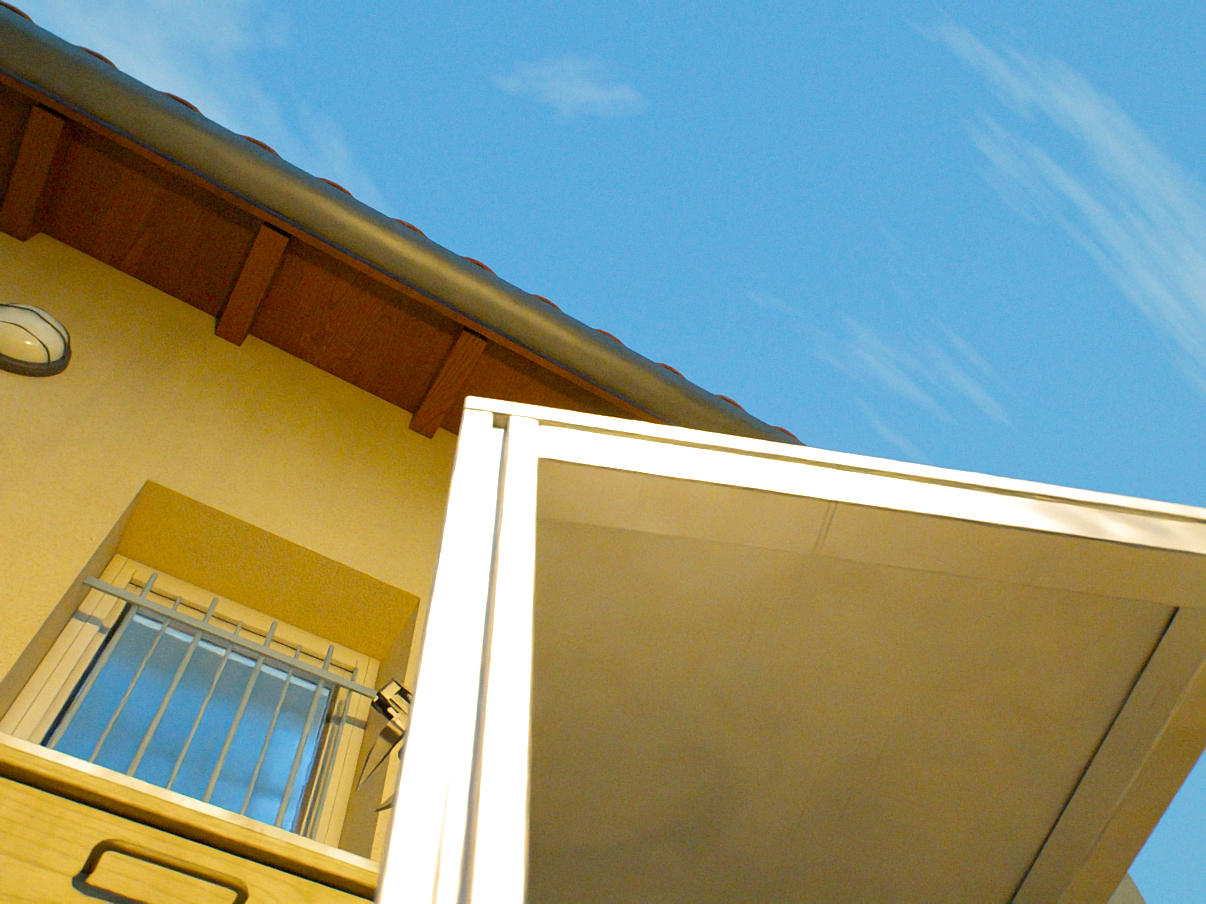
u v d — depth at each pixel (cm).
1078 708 63.4
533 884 68.9
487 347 267.5
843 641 59.9
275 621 194.6
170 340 239.9
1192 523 56.9
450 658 34.3
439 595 37.2
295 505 214.3
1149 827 63.4
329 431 245.6
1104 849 64.2
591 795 65.1
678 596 57.7
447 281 242.7
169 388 223.8
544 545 55.7
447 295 245.0
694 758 63.9
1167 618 60.2
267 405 240.0
